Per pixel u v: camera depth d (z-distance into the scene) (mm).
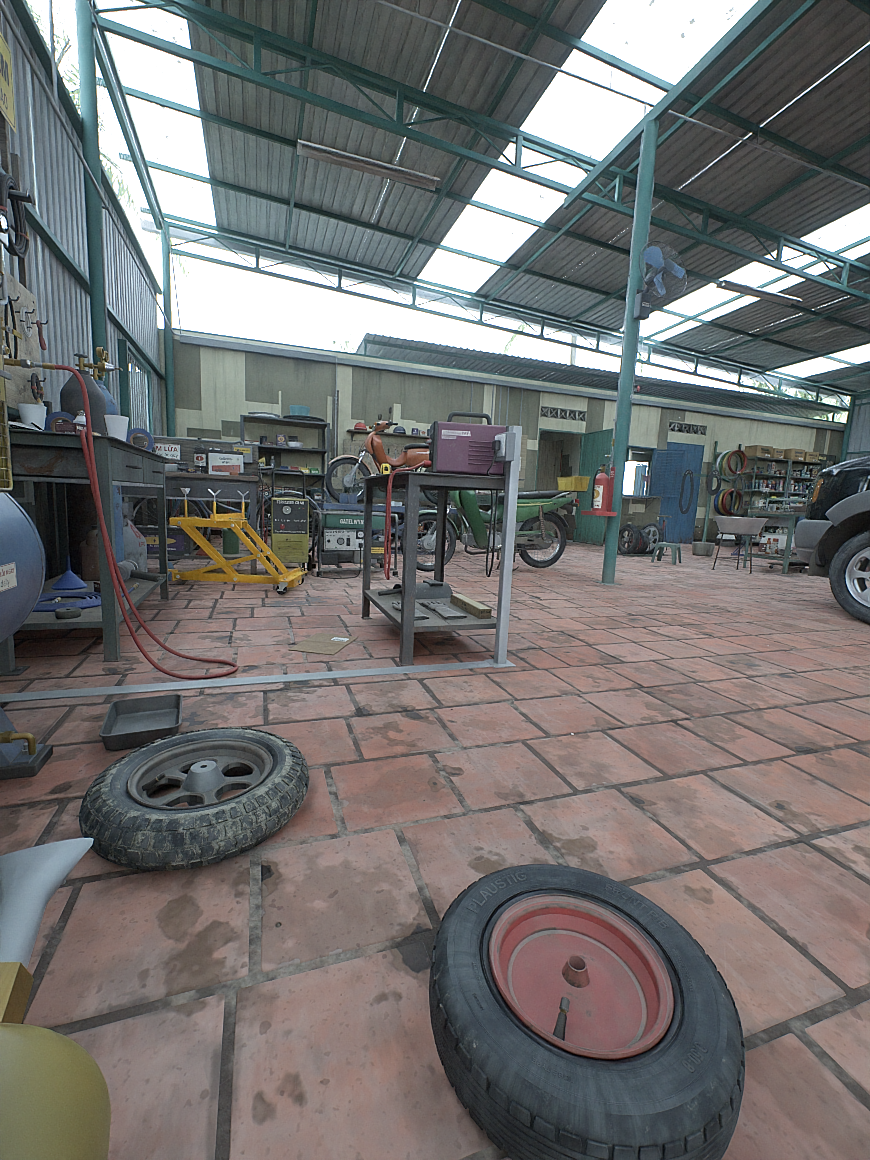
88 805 938
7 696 1582
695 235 5674
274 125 5213
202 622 2600
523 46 4149
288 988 694
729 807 1172
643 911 738
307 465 8080
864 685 2087
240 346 7438
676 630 2903
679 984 631
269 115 5101
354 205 6430
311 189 6215
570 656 2301
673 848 1020
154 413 6831
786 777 1318
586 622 3002
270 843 982
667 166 5330
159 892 848
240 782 1082
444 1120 554
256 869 914
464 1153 527
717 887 919
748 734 1567
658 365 9884
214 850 891
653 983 654
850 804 1206
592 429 9709
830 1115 575
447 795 1167
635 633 2791
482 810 1120
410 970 729
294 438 7508
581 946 724
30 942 565
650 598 3931
